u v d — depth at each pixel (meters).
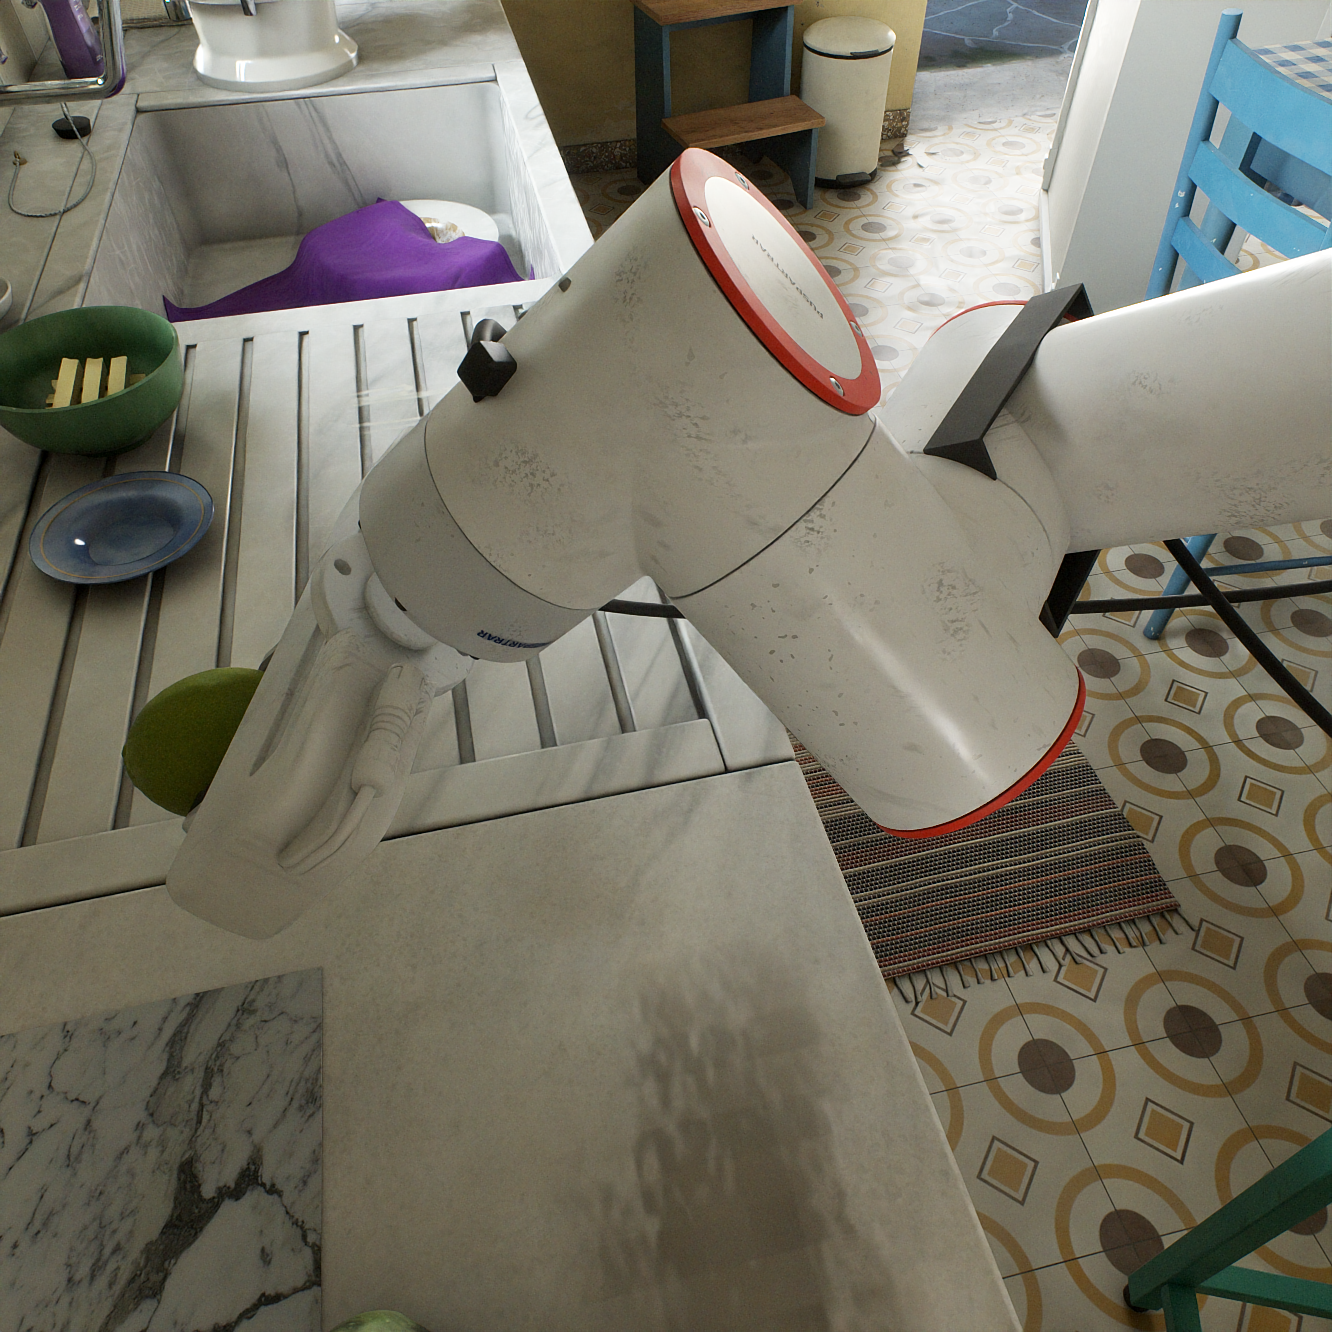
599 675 0.616
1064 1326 1.119
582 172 3.104
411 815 0.543
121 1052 0.459
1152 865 1.490
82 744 0.587
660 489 0.263
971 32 3.880
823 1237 0.407
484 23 1.395
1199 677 1.732
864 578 0.269
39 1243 0.409
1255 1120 1.258
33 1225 0.414
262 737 0.324
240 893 0.302
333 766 0.291
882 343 2.448
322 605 0.330
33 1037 0.465
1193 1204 1.197
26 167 1.097
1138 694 1.709
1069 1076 1.294
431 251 1.226
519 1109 0.441
